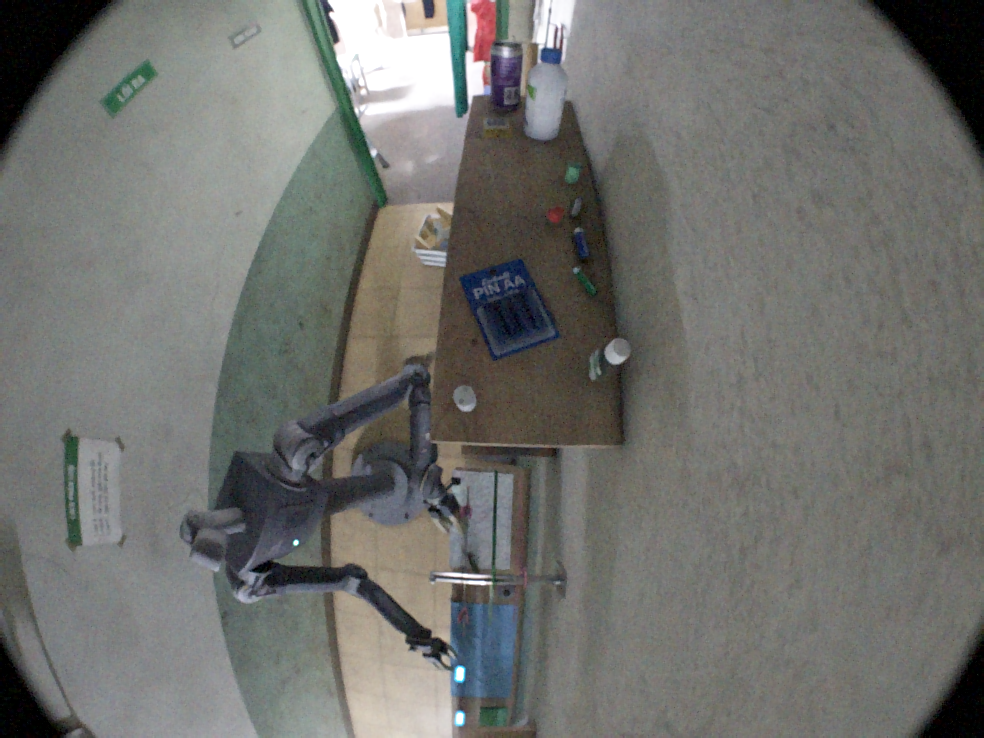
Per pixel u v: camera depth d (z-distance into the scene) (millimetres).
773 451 116
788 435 107
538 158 412
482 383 338
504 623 996
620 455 328
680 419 213
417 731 1503
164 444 658
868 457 58
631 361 310
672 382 227
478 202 390
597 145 360
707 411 179
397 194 2416
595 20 236
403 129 2657
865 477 58
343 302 2014
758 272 124
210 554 401
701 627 140
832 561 65
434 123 2670
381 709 1548
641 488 269
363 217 2119
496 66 344
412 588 1791
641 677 186
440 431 328
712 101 115
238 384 1059
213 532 435
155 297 581
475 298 357
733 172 123
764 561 107
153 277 555
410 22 3336
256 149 842
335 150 1476
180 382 737
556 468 668
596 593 342
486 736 485
